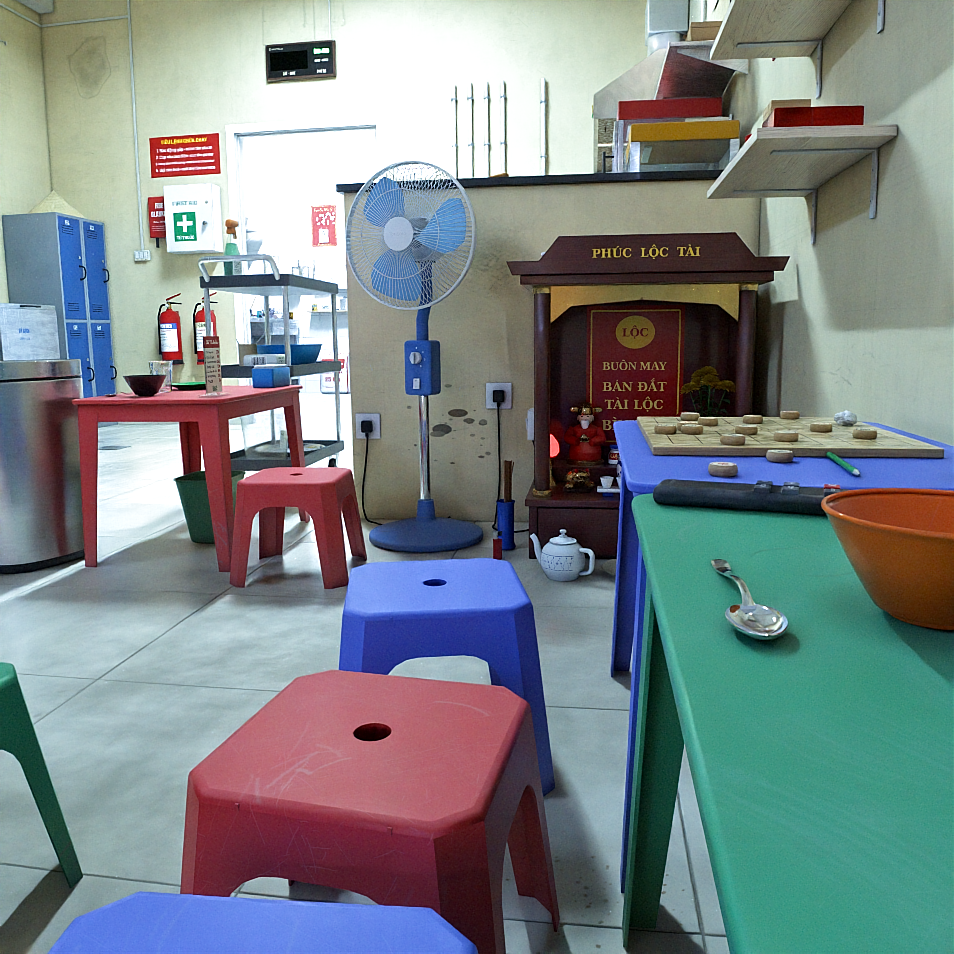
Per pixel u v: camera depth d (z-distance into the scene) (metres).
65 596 1.912
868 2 1.412
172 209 5.549
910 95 1.228
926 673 0.334
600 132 4.130
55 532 2.151
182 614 1.782
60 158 5.759
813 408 1.794
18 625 1.713
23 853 0.935
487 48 5.214
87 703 1.337
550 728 1.242
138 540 2.464
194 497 2.365
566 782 1.088
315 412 6.801
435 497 2.671
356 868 0.577
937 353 1.138
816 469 0.854
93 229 5.663
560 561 1.971
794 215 1.969
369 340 2.613
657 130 2.573
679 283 2.054
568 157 5.260
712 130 2.549
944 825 0.228
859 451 0.932
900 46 1.265
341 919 0.470
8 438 2.037
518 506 2.636
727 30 1.660
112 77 5.602
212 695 1.369
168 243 5.594
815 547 0.539
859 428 1.029
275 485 1.951
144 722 1.270
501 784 0.638
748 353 2.049
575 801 1.043
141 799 1.053
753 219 2.383
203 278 2.978
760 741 0.281
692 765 0.273
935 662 0.345
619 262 2.009
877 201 1.383
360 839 0.575
